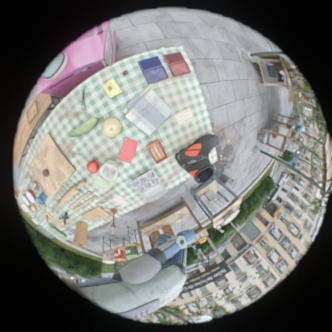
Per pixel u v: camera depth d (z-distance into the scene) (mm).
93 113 323
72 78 261
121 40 434
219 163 1867
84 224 534
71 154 348
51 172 303
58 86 228
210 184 1824
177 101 440
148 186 586
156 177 563
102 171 394
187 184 1788
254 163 2621
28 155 178
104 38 156
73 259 1271
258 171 3130
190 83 410
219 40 663
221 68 976
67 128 290
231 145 1777
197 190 1828
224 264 952
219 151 1716
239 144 1868
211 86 1098
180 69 355
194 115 506
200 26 466
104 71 248
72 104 254
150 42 567
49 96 241
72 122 292
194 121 523
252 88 1316
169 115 444
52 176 313
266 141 2020
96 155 412
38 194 281
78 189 406
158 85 372
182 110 471
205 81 1038
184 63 341
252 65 1022
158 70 331
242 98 1358
